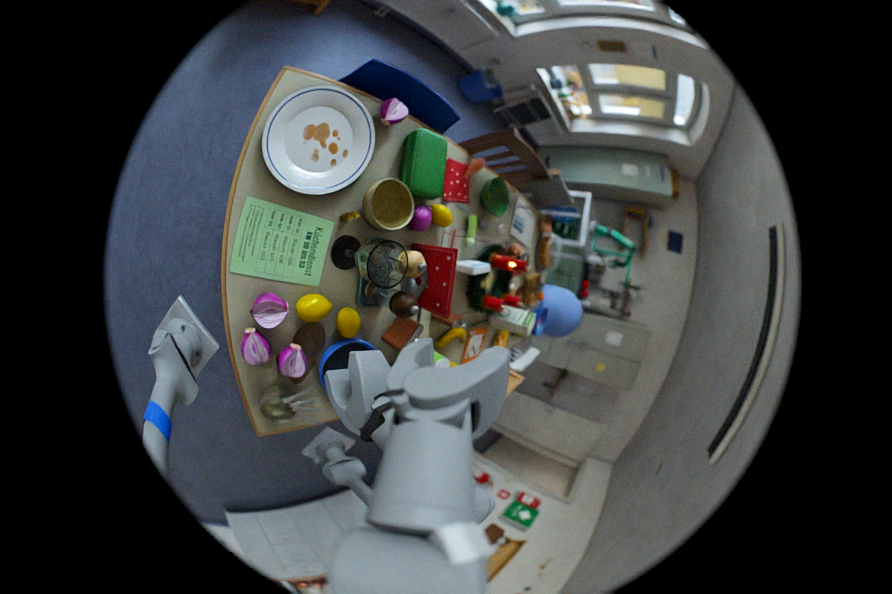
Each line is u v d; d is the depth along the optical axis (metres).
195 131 0.281
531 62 1.149
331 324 0.470
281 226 0.338
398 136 0.482
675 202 1.811
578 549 0.705
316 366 0.450
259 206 0.291
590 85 1.289
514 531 1.237
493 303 0.795
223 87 0.278
